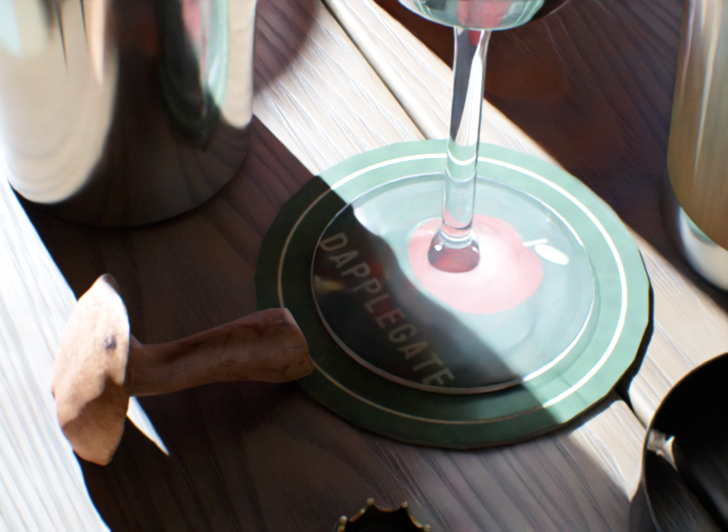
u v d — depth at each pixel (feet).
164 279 1.430
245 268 1.440
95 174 1.409
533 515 1.295
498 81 1.596
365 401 1.351
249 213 1.480
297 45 1.618
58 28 1.297
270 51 1.611
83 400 1.257
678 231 1.451
